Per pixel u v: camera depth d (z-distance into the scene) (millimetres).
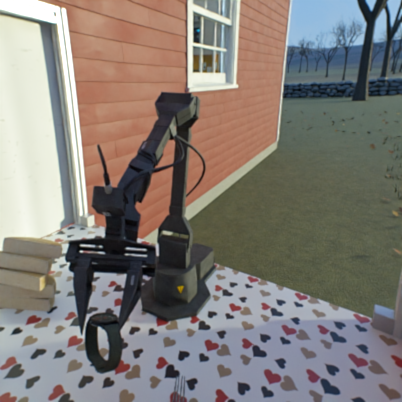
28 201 1207
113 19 2209
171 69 2909
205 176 3867
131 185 620
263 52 5375
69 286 979
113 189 490
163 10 2696
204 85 3554
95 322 482
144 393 659
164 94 828
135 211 587
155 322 837
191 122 866
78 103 2000
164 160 2971
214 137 3983
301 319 861
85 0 1988
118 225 544
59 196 1313
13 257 867
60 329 821
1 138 1097
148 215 2830
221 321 843
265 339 792
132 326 824
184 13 3001
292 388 678
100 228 1341
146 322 837
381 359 763
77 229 1330
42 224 1261
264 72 5608
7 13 1083
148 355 742
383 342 809
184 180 879
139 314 864
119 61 2282
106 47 2169
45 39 1195
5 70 1094
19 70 1126
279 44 6250
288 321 852
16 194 1159
